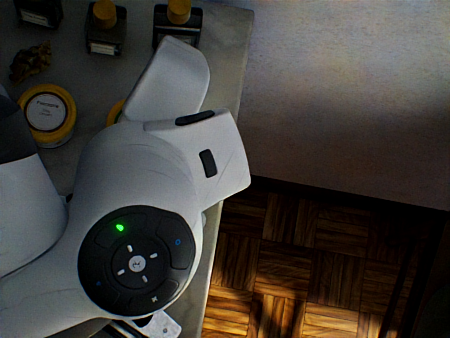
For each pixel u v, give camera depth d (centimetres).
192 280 101.4
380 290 192.6
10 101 55.0
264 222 194.1
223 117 64.3
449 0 105.2
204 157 64.0
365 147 160.1
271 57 129.2
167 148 61.4
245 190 195.7
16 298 52.9
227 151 64.8
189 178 61.8
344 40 120.0
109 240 49.7
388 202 190.1
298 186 189.0
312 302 190.3
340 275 192.6
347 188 186.7
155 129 62.8
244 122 157.9
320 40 121.2
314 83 135.8
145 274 50.9
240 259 191.3
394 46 119.3
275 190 194.0
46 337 55.2
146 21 109.8
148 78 67.8
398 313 191.5
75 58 107.5
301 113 149.0
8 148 52.6
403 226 197.1
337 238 194.8
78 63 107.3
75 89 106.4
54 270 51.5
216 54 109.5
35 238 53.8
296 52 126.2
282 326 188.2
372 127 149.8
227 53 109.7
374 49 121.1
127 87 107.1
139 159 55.8
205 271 101.9
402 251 195.5
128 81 107.4
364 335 189.5
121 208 50.1
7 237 52.7
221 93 108.2
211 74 108.7
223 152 64.7
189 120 64.9
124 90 107.0
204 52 109.4
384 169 170.4
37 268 52.6
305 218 195.3
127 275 50.6
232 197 194.9
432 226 155.5
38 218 54.0
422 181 173.7
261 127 159.0
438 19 110.1
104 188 52.3
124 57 108.2
